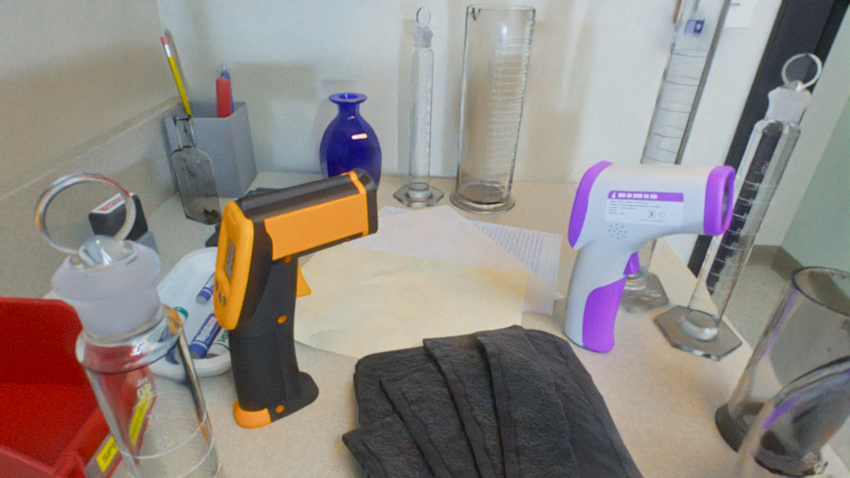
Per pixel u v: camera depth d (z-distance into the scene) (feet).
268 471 0.931
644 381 1.155
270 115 2.117
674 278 1.538
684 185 0.938
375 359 1.146
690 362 1.214
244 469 0.933
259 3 1.894
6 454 0.756
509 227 1.800
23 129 1.320
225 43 1.975
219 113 1.828
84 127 1.550
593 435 0.870
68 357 1.042
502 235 1.747
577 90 2.003
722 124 2.044
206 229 1.737
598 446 0.852
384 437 0.914
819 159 6.360
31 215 1.277
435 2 1.864
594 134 2.092
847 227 5.886
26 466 0.770
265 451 0.968
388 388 1.021
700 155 2.116
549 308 1.382
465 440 0.907
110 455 0.893
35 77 1.352
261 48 1.978
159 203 1.873
